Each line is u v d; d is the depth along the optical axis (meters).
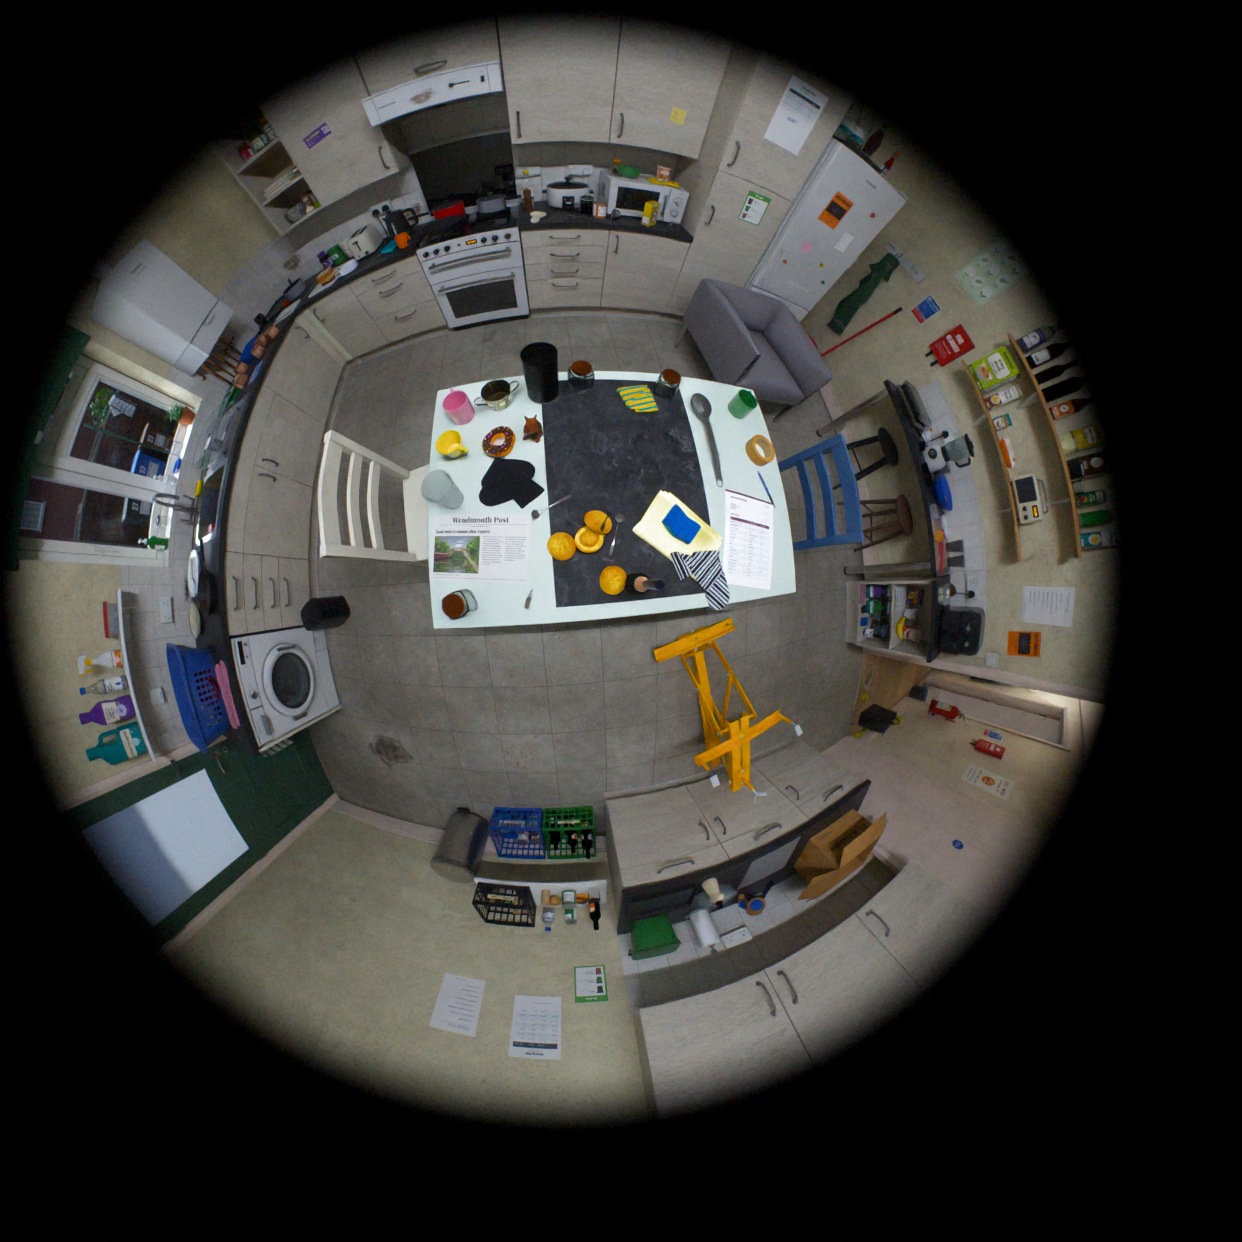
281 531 1.161
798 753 1.233
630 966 0.368
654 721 1.531
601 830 1.499
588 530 0.784
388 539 1.576
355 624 1.559
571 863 1.235
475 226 0.741
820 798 0.753
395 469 1.020
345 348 1.332
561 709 1.538
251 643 0.858
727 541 0.814
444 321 1.443
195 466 0.625
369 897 0.629
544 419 0.829
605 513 0.818
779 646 1.539
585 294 1.351
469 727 1.535
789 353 1.027
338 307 0.918
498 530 0.813
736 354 1.018
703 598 0.809
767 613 1.548
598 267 1.090
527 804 1.512
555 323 1.627
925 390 0.512
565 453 0.825
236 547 0.799
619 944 0.520
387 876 0.862
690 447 0.824
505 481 0.817
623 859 0.851
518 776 1.522
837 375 1.317
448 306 1.293
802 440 1.590
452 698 1.542
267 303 0.671
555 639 1.552
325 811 1.269
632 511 0.818
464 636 1.555
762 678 1.533
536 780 1.520
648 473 0.821
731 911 0.542
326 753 1.522
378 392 1.618
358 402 1.618
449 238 0.737
